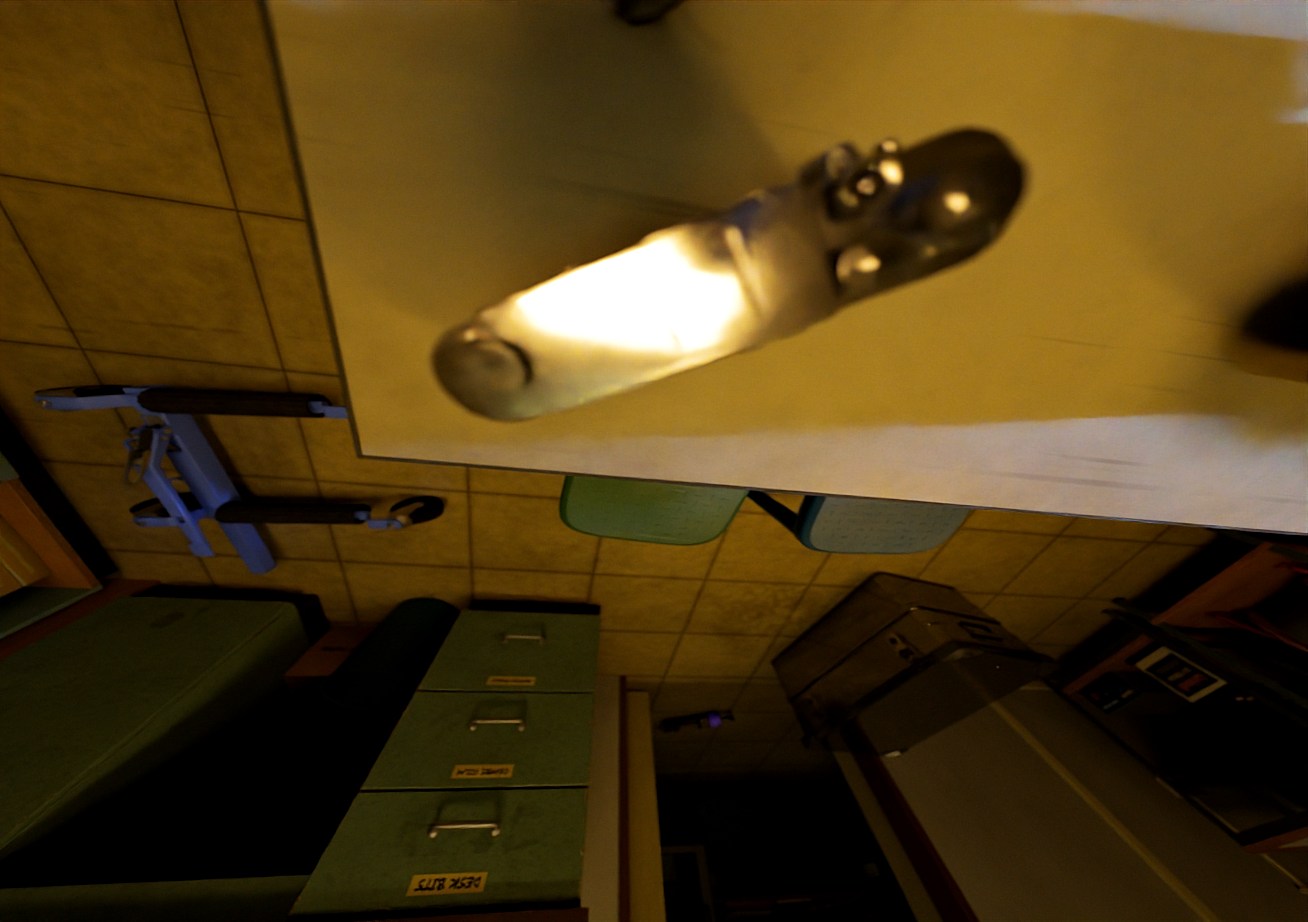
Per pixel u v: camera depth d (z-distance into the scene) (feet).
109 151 2.039
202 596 3.703
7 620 2.903
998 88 0.345
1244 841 3.738
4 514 2.839
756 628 4.692
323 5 0.294
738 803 6.842
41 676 2.658
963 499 0.610
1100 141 0.370
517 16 0.304
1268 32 0.336
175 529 3.375
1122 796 4.370
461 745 2.572
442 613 3.926
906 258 0.225
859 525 1.929
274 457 3.059
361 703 3.425
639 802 3.996
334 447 3.044
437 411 0.477
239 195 2.170
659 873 3.487
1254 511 0.667
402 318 0.417
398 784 2.320
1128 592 4.763
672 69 0.325
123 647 2.935
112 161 2.061
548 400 0.260
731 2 0.307
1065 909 3.357
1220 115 0.365
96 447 2.923
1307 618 3.831
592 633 3.659
